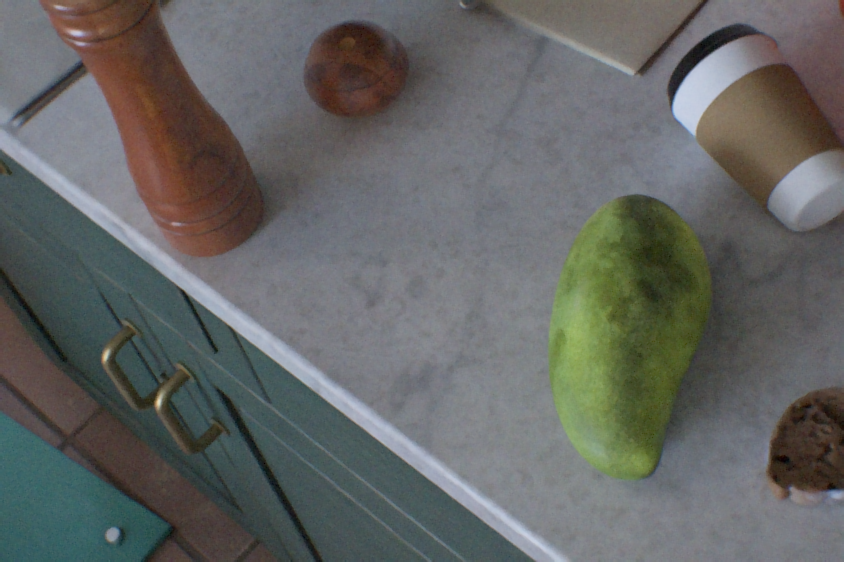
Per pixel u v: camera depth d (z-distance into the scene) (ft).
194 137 2.349
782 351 2.283
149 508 5.722
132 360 4.286
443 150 2.627
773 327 2.310
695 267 2.214
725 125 2.358
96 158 2.752
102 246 3.204
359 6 2.873
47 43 2.921
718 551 2.112
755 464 2.181
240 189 2.493
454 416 2.310
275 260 2.545
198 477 5.184
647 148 2.556
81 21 2.062
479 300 2.429
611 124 2.600
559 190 2.534
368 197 2.593
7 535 5.702
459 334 2.397
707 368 2.287
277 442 3.548
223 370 3.324
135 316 3.635
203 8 2.941
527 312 2.400
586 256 2.228
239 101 2.777
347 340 2.425
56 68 2.882
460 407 2.318
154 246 2.608
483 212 2.533
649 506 2.169
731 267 2.387
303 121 2.722
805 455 2.128
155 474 5.803
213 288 2.532
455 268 2.474
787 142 2.299
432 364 2.372
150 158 2.352
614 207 2.271
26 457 5.896
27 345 6.268
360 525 3.562
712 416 2.238
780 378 2.257
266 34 2.870
